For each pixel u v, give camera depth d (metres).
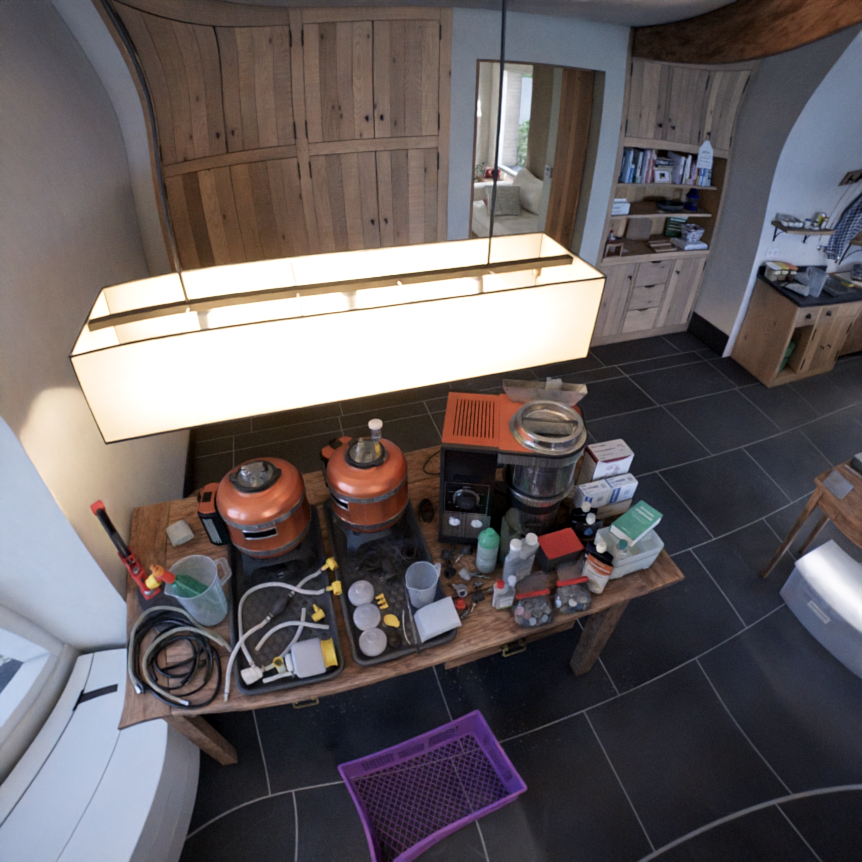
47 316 1.419
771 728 1.939
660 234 4.476
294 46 2.410
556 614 1.668
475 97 2.923
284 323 1.034
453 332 1.181
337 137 2.837
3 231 1.257
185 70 2.296
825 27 2.007
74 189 1.707
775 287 3.742
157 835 1.457
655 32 2.699
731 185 3.819
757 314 4.024
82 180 1.792
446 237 3.439
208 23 2.211
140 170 2.545
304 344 1.078
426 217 3.309
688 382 4.099
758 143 3.373
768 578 2.582
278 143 2.753
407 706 2.112
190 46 2.240
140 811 1.383
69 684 1.637
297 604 1.677
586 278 1.205
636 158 3.631
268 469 1.625
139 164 2.519
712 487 3.164
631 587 1.749
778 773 1.839
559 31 2.744
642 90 3.147
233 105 2.521
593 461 1.904
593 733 1.990
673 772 1.805
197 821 1.679
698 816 1.717
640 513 1.794
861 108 3.214
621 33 2.835
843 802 1.833
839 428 3.641
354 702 2.118
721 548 2.780
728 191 3.878
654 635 2.371
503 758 1.727
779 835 1.734
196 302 1.102
